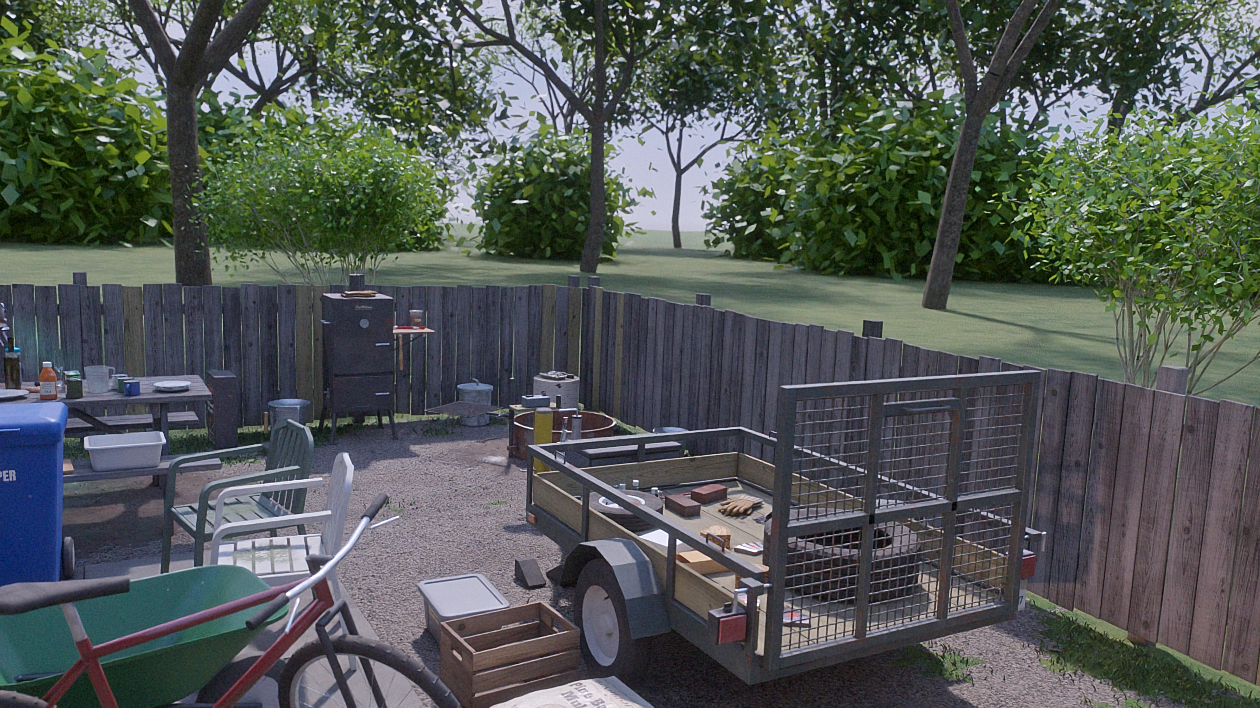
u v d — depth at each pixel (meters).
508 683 3.685
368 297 7.733
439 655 4.114
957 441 3.472
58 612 3.151
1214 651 4.176
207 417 7.614
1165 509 4.335
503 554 5.356
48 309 7.172
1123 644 4.475
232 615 3.277
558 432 7.260
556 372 8.680
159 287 7.510
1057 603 4.835
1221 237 5.959
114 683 2.799
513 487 6.667
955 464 3.484
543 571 5.129
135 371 7.512
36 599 2.358
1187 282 6.057
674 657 4.182
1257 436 3.989
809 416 6.437
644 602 3.616
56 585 2.420
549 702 3.345
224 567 3.474
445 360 8.737
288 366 8.068
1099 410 4.596
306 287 8.049
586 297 9.237
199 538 4.209
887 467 5.825
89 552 5.162
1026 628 4.653
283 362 8.043
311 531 5.616
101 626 3.215
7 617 3.064
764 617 3.543
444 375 8.753
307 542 4.190
